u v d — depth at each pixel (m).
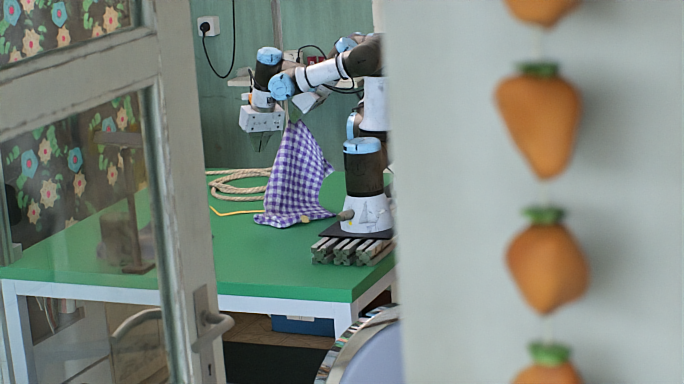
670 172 0.793
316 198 3.794
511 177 0.836
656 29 0.776
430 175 0.858
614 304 0.828
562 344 0.806
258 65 3.540
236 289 3.245
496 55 0.821
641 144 0.797
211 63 5.336
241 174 4.201
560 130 0.754
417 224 0.870
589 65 0.798
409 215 0.871
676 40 0.773
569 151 0.757
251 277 3.268
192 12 5.316
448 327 0.879
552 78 0.753
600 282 0.828
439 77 0.840
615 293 0.826
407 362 0.897
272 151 5.318
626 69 0.790
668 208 0.799
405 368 0.899
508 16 0.812
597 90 0.800
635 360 0.831
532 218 0.774
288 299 3.211
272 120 3.610
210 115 5.395
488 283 0.859
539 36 0.807
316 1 5.085
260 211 3.812
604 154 0.808
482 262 0.858
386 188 3.780
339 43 3.559
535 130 0.756
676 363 0.820
